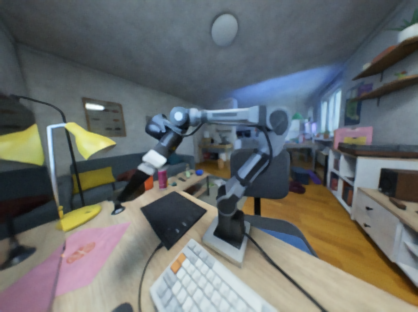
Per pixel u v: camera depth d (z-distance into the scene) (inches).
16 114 5.67
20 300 3.70
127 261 10.81
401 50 36.00
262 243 11.81
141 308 7.72
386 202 29.23
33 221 5.26
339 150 54.93
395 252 25.65
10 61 42.05
